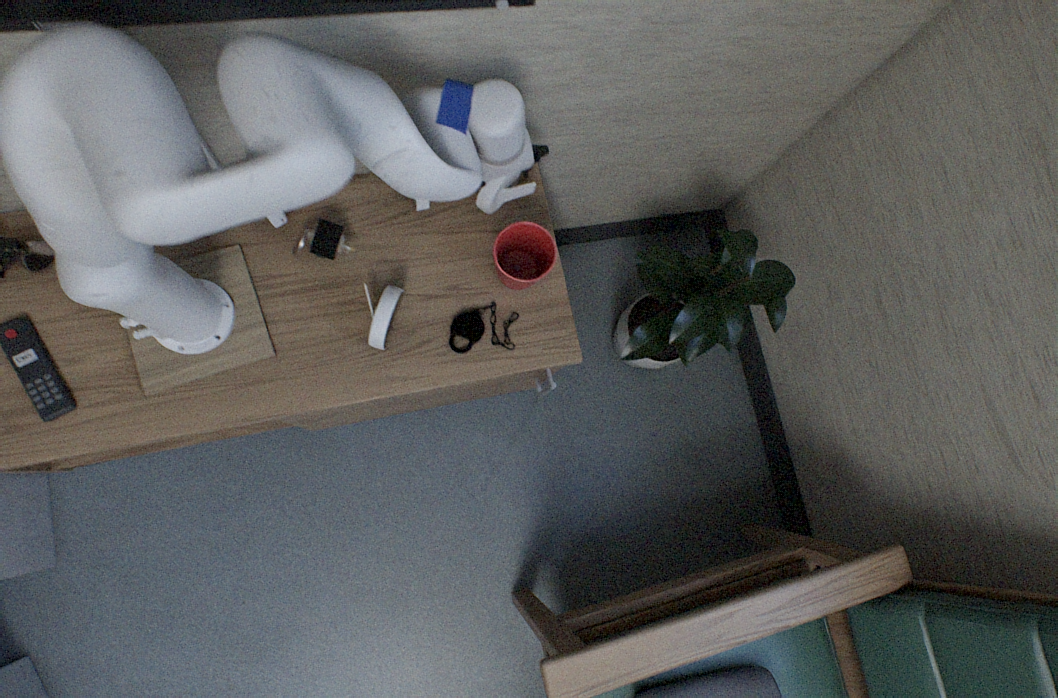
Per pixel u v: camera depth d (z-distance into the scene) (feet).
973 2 2.934
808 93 3.697
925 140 3.336
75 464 4.174
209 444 4.600
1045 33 2.650
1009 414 3.144
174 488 4.493
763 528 4.956
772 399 5.237
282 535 4.575
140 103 1.467
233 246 3.244
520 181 3.679
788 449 5.174
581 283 5.457
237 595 4.434
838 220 4.111
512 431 5.074
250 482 4.604
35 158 1.541
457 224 3.546
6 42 2.073
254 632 4.408
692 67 3.154
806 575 3.287
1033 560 3.155
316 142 1.597
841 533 4.678
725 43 3.003
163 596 4.340
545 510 4.998
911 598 3.248
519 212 3.637
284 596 4.495
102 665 4.184
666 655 3.034
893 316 3.793
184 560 4.412
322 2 1.938
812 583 3.259
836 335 4.341
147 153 1.450
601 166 4.116
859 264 3.996
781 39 3.067
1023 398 3.054
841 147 3.958
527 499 4.987
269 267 3.288
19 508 3.976
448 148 2.358
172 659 4.273
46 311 3.027
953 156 3.190
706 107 3.609
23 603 4.165
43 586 4.208
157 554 4.385
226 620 4.388
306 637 4.469
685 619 3.093
